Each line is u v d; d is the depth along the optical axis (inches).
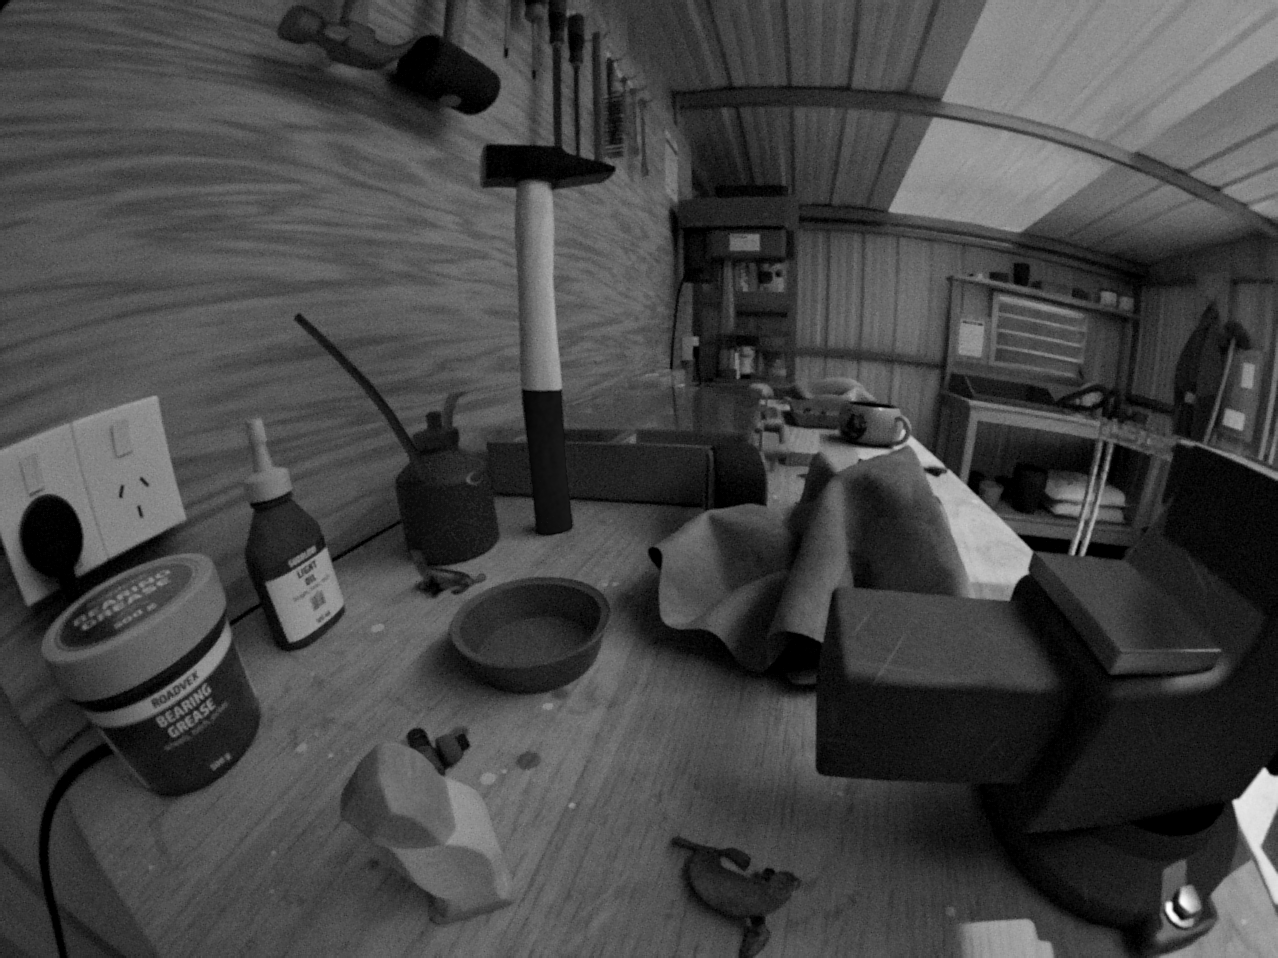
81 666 3.28
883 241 87.76
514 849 5.50
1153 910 2.86
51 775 4.30
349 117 9.90
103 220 4.13
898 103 42.05
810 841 5.63
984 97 36.80
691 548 10.98
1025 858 4.48
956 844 5.20
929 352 94.93
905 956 3.85
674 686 8.85
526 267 12.14
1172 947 2.46
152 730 4.30
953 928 4.04
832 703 4.61
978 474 96.11
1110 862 3.65
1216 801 3.24
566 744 7.43
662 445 17.26
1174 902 2.75
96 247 4.24
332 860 4.76
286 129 7.99
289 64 6.80
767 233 45.96
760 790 6.54
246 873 4.09
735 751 7.30
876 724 4.47
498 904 4.56
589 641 8.67
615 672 9.23
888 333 96.29
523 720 7.90
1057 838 4.32
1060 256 76.49
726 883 4.69
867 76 39.49
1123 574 4.59
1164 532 4.50
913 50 32.57
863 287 93.28
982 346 89.46
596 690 8.72
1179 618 3.54
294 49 6.62
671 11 31.39
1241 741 2.87
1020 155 47.29
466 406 20.13
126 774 4.65
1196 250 48.63
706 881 4.83
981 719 4.16
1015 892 4.25
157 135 4.39
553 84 18.59
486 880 4.27
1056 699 3.85
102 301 4.92
